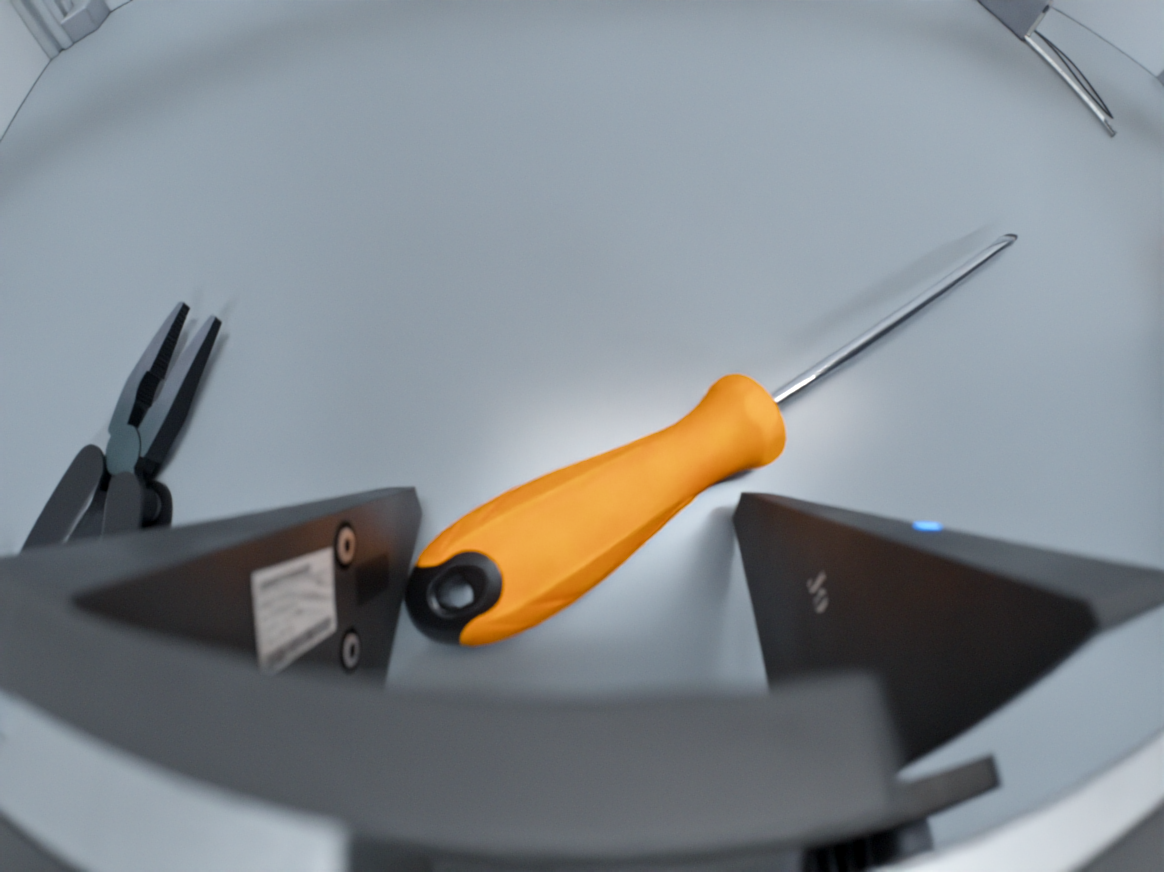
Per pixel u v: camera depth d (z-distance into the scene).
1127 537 0.133
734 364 0.144
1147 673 0.118
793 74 0.183
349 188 0.156
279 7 0.193
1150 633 0.122
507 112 0.167
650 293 0.149
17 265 0.148
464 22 0.184
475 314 0.145
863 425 0.140
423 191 0.156
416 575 0.105
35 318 0.141
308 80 0.173
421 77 0.173
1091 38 0.281
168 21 0.199
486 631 0.102
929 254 0.160
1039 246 0.168
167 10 0.204
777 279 0.152
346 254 0.149
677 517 0.132
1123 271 0.172
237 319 0.142
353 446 0.133
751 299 0.150
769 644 0.097
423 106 0.168
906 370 0.146
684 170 0.162
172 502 0.126
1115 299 0.165
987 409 0.144
